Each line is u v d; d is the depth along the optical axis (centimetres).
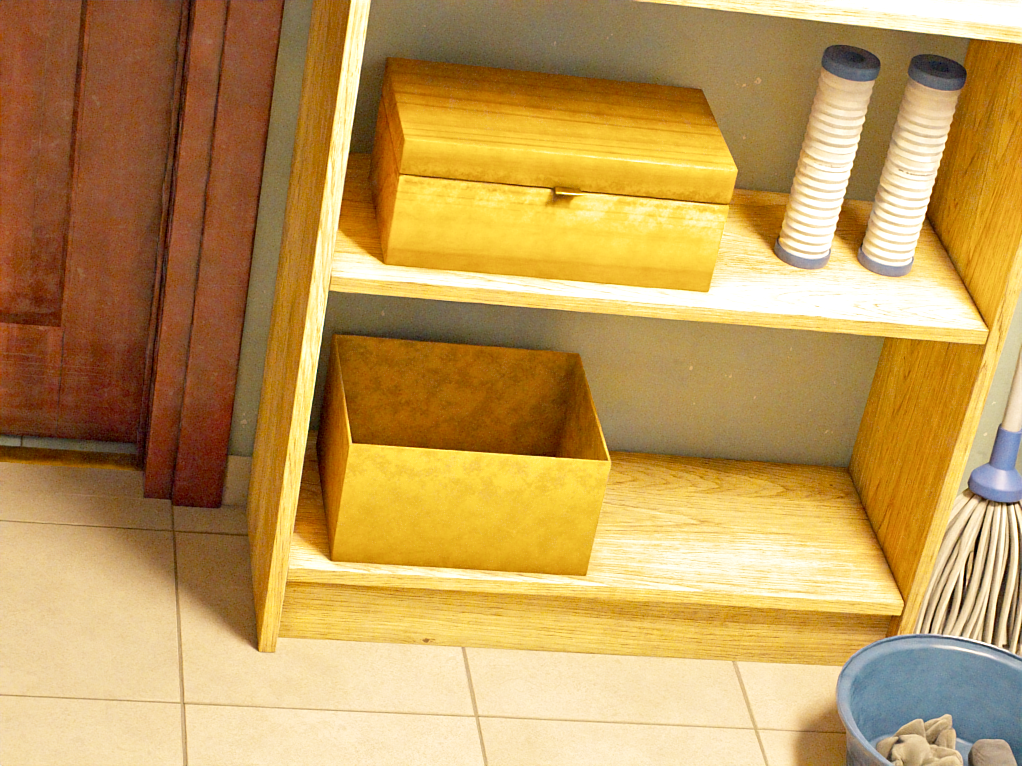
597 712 301.2
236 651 298.2
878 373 324.3
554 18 291.7
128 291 315.4
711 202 277.8
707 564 309.1
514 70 286.7
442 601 302.4
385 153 279.9
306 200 279.7
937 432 303.1
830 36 298.3
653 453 328.2
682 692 307.5
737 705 307.3
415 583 297.1
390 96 278.9
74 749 279.0
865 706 302.1
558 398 315.6
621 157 273.4
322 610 300.5
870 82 281.9
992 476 313.2
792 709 308.7
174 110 298.4
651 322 316.9
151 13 295.2
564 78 287.4
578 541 299.2
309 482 307.9
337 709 293.1
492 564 299.2
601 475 294.3
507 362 311.5
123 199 308.1
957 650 305.3
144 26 296.0
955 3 269.6
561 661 308.1
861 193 310.8
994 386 330.2
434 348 308.8
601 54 295.2
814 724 307.0
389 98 279.5
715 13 294.4
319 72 275.3
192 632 299.6
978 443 335.0
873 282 293.6
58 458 323.2
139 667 292.6
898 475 315.0
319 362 313.0
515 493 293.9
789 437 329.9
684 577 305.9
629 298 279.8
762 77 300.0
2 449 322.6
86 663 291.4
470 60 293.0
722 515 318.6
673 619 309.3
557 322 314.9
